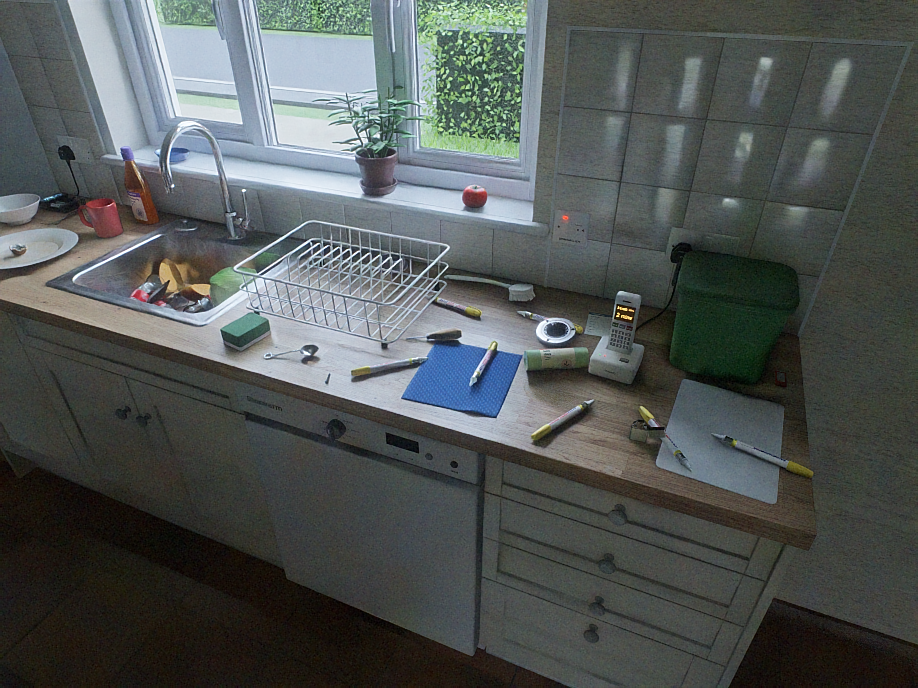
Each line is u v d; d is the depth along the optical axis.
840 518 1.579
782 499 0.967
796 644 1.695
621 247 1.420
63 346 1.590
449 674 1.625
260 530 1.689
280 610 1.780
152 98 1.945
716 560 1.071
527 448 1.064
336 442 1.338
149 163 1.862
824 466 1.518
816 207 1.217
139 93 1.931
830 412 1.436
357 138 1.543
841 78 1.088
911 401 1.347
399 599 1.551
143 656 1.666
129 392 1.575
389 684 1.603
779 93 1.137
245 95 1.775
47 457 2.014
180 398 1.492
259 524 1.673
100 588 1.840
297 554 1.641
